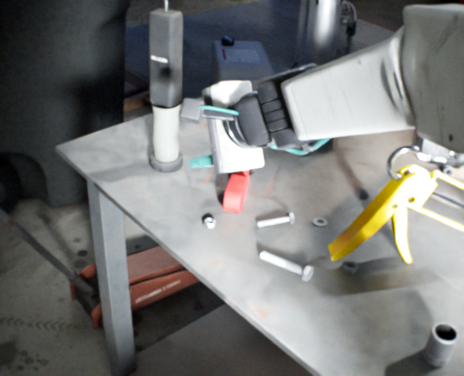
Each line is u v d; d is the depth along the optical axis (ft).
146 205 2.992
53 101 6.595
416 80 1.111
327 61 8.910
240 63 8.857
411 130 3.853
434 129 1.096
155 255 6.211
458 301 2.480
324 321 2.367
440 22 1.026
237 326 5.052
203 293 6.371
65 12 6.032
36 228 7.157
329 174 3.326
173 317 6.045
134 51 12.385
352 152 3.553
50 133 6.820
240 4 15.802
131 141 3.536
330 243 2.801
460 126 1.010
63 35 6.178
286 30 14.050
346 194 3.162
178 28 2.842
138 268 5.967
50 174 7.147
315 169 3.364
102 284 3.994
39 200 7.661
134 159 3.363
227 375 4.591
